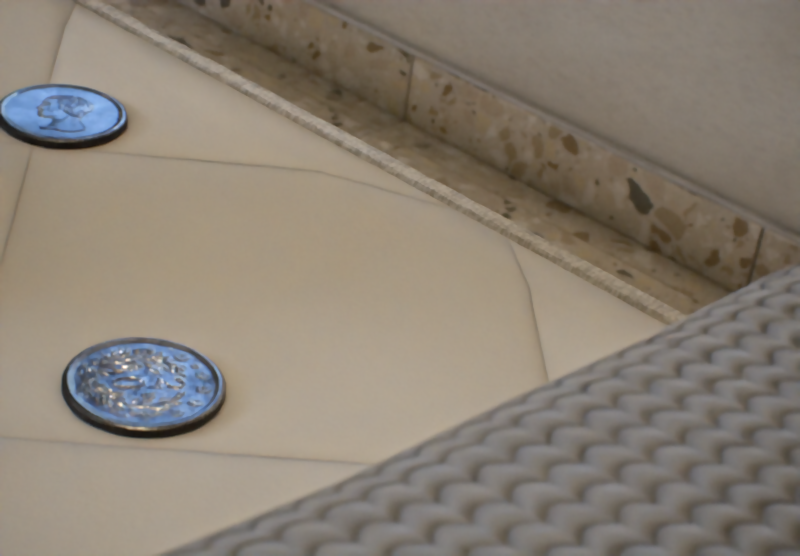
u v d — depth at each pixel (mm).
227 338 378
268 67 1847
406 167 475
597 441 215
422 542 195
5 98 453
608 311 414
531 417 220
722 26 1511
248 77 1821
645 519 201
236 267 403
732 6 1499
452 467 209
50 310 379
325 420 358
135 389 355
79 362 360
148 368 361
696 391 227
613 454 213
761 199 1539
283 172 443
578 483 207
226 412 356
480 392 373
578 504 203
